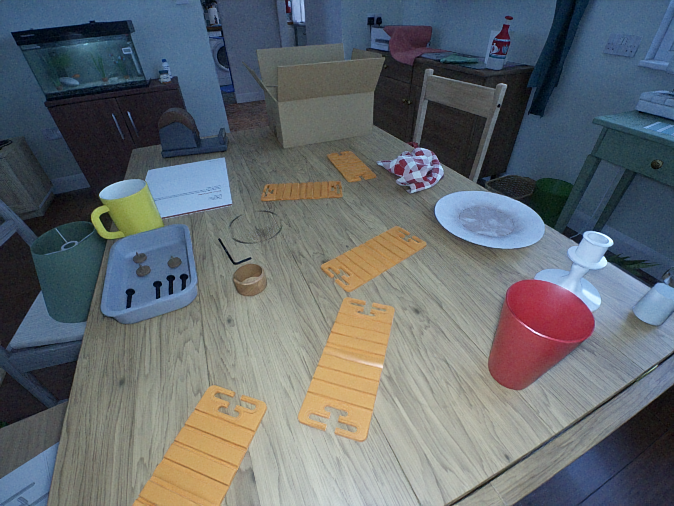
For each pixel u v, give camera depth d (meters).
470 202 0.638
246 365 0.376
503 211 0.613
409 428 0.315
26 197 2.001
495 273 0.490
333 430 0.316
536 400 0.332
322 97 0.887
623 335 0.391
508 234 0.556
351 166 0.808
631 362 0.361
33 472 0.521
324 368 0.369
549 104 1.771
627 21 1.327
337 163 0.826
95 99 1.891
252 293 0.460
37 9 1.794
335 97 0.900
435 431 0.312
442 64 1.872
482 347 0.386
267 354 0.387
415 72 2.142
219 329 0.419
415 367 0.368
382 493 0.272
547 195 1.668
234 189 0.736
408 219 0.616
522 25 1.775
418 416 0.324
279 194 0.701
